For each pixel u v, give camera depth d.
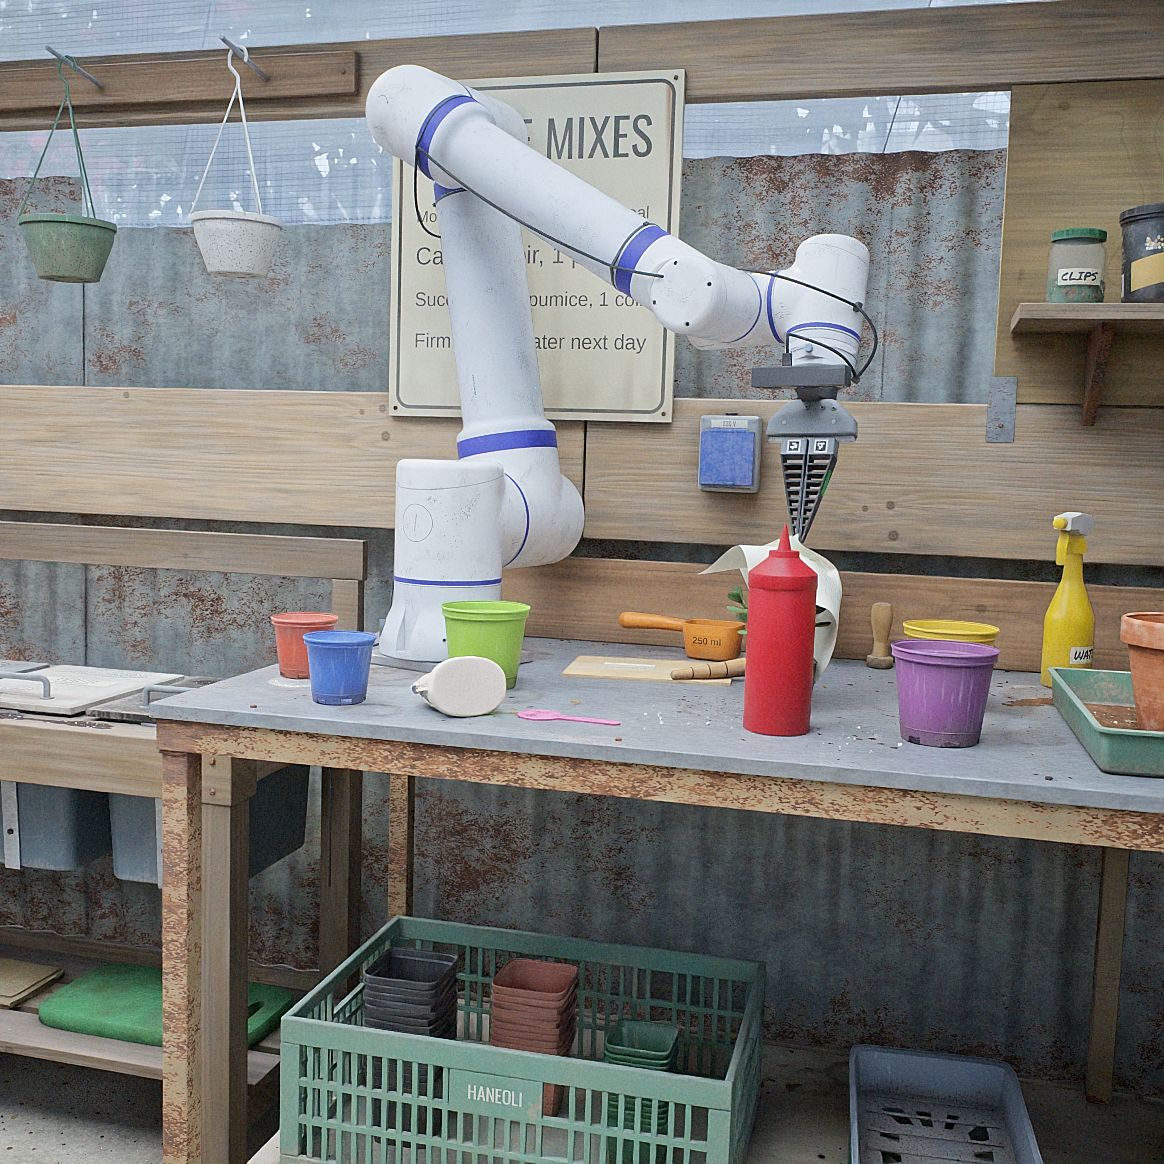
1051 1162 1.803
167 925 1.572
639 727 1.487
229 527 2.455
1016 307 1.955
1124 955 2.107
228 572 2.310
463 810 2.387
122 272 2.470
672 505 2.122
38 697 2.050
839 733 1.488
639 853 2.306
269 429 2.303
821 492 1.664
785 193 2.142
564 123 2.098
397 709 1.546
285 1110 1.702
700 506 2.110
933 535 2.017
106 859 2.602
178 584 2.509
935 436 2.003
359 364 2.368
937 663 1.407
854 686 1.801
